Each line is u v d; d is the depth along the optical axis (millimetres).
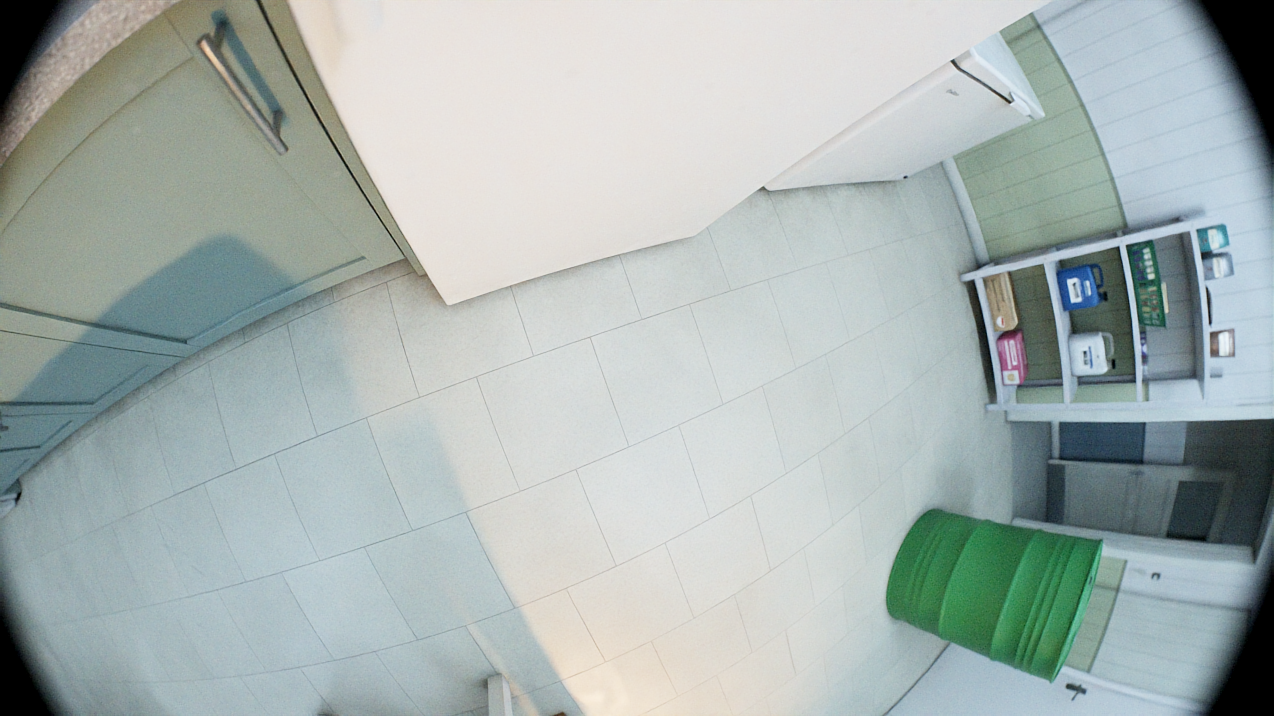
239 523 675
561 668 928
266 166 297
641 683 997
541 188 474
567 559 964
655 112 373
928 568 1210
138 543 500
